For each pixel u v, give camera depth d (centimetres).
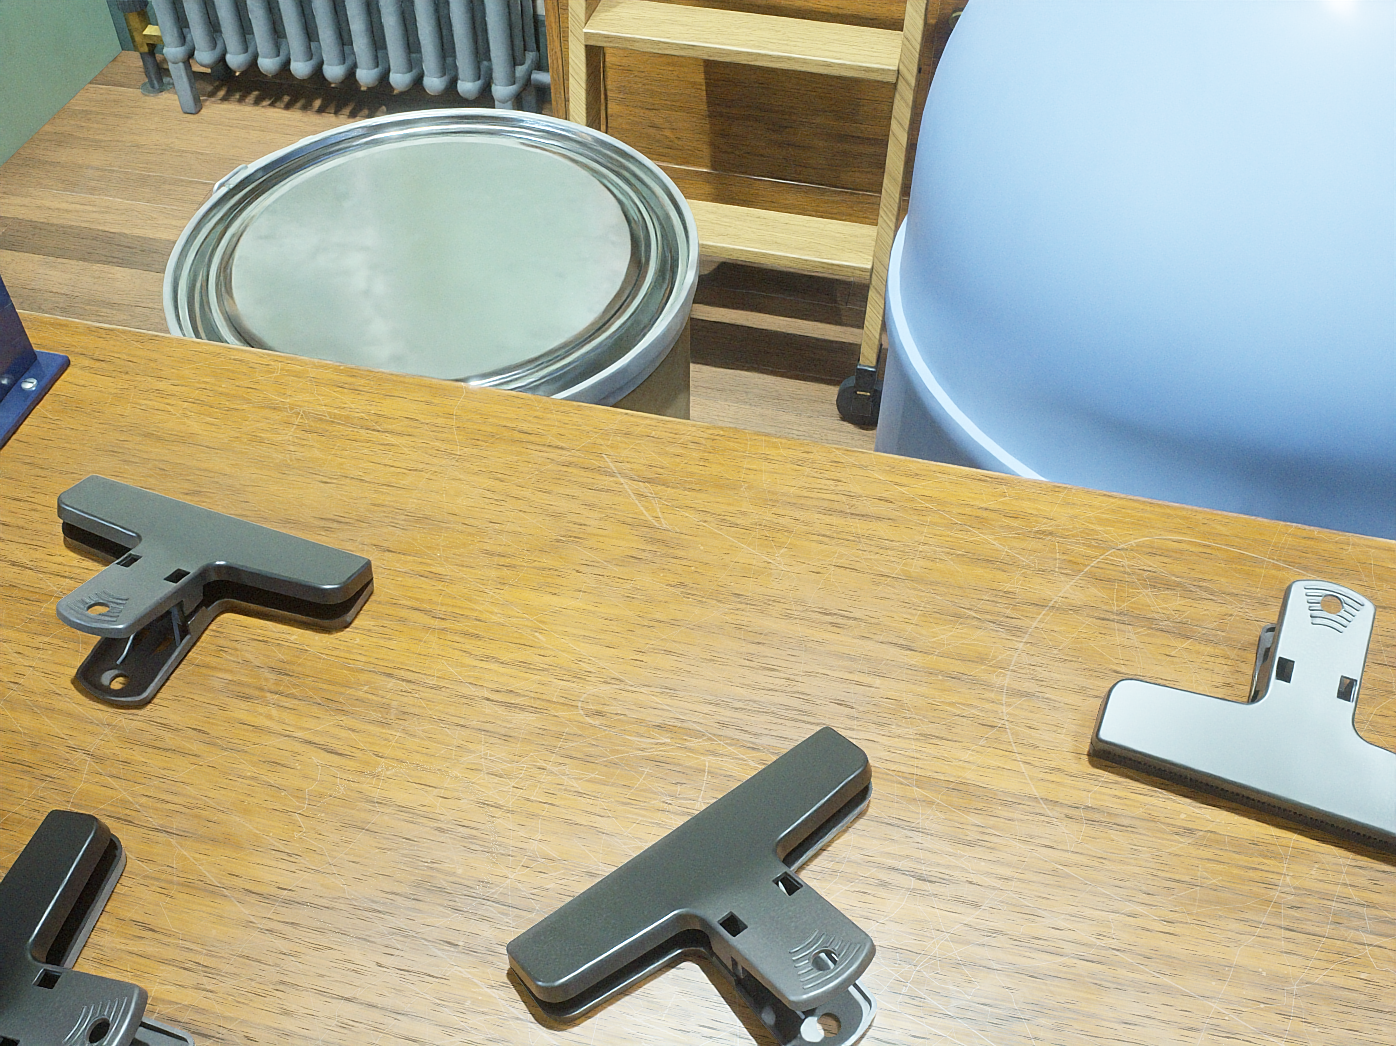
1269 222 61.0
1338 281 60.8
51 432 57.0
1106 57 64.8
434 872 43.2
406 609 50.6
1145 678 48.6
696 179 201.1
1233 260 62.2
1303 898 42.7
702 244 171.4
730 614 50.5
